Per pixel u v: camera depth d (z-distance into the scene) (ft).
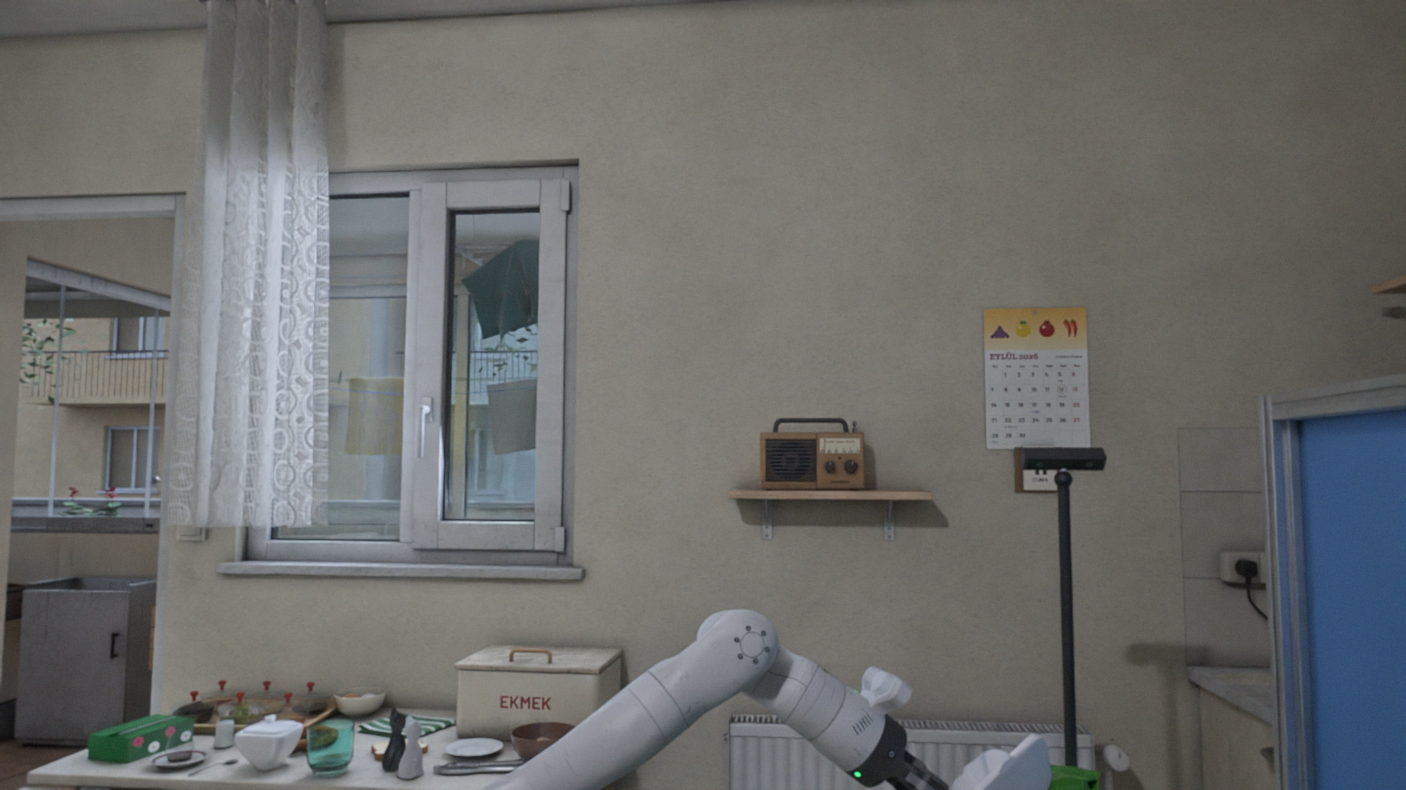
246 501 8.171
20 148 8.540
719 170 7.813
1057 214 7.483
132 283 12.570
